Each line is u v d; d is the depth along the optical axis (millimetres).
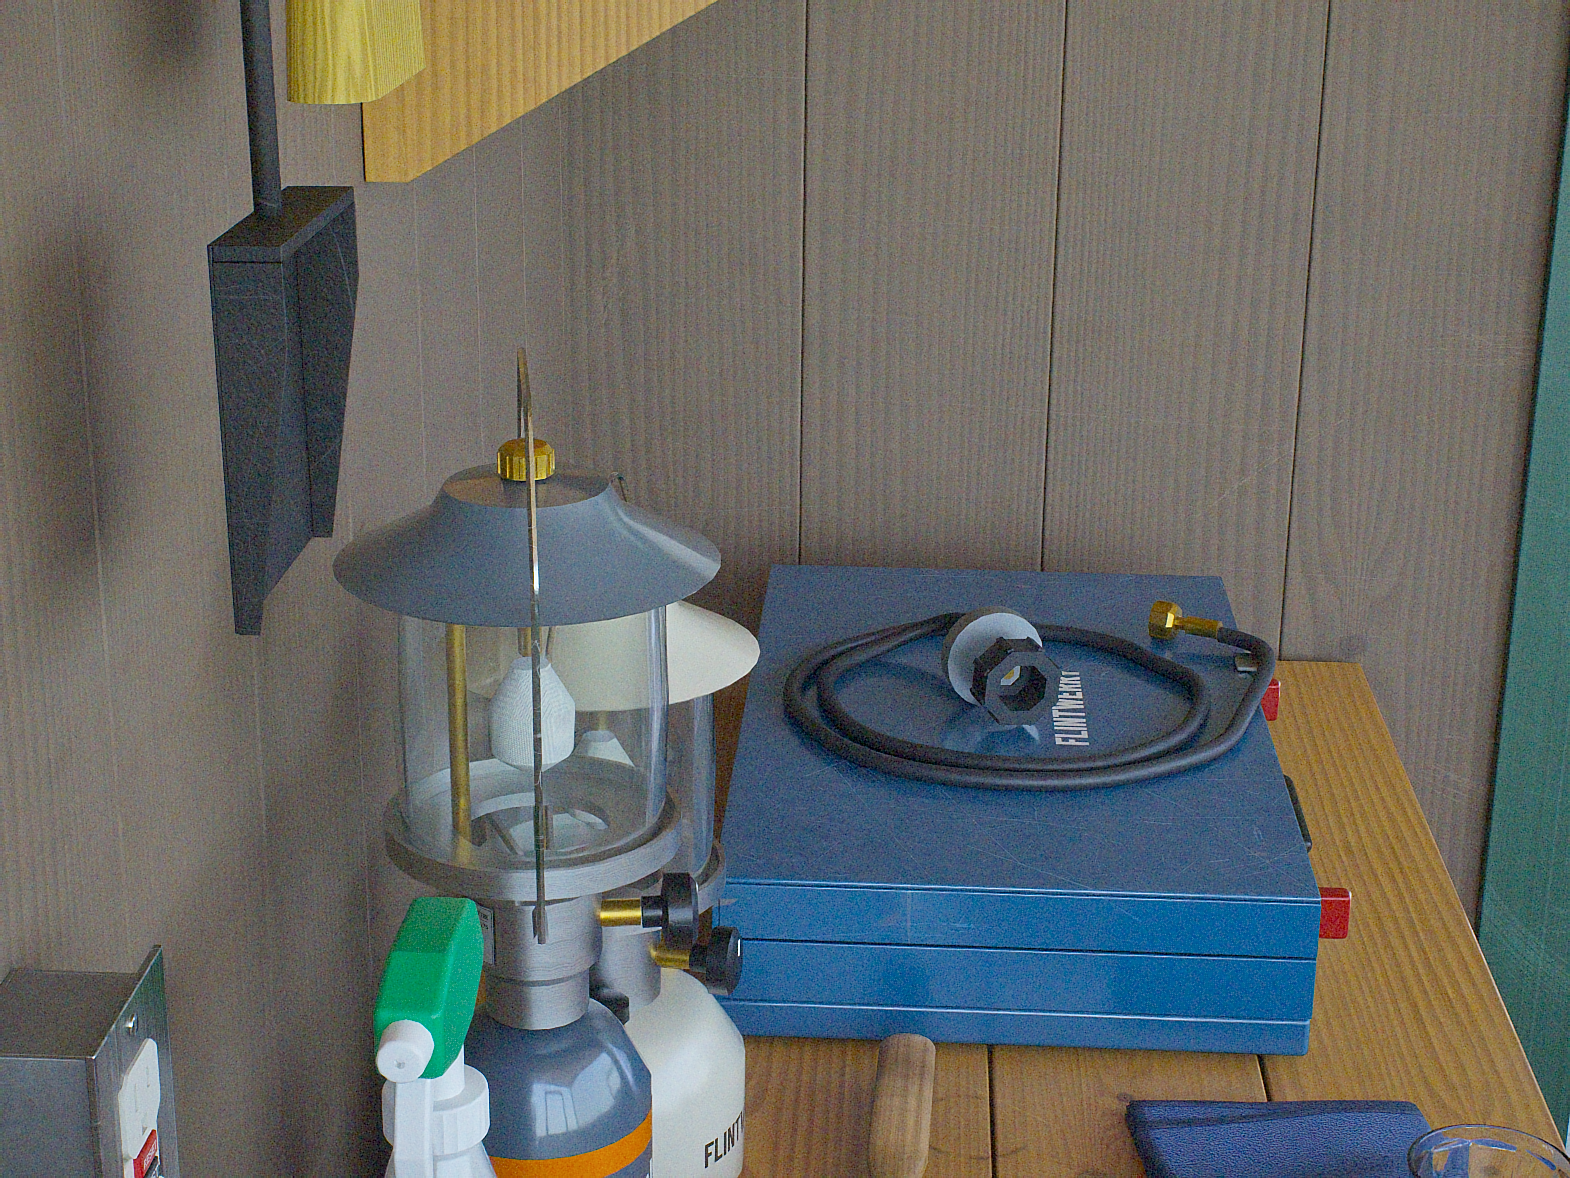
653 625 1249
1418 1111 1417
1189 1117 1406
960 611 1868
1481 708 2112
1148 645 1807
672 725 1939
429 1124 937
